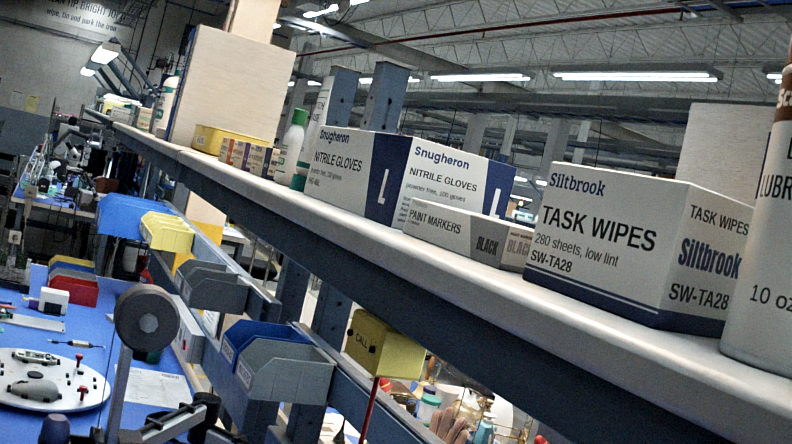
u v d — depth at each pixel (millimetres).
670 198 373
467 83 13461
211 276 1748
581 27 10497
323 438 1874
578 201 438
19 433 1415
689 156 4874
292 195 775
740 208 387
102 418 1638
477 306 421
